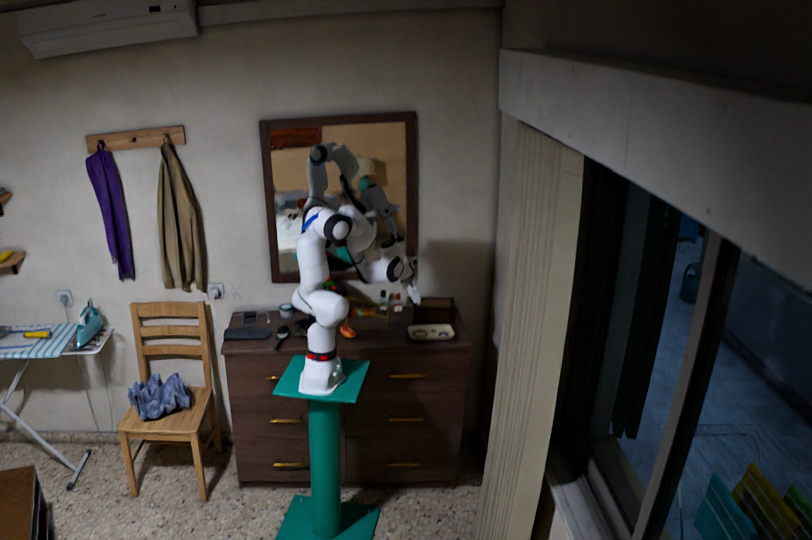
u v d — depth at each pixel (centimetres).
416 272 317.6
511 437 230.6
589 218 195.1
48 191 328.8
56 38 273.3
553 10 190.3
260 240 323.5
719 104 82.9
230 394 316.5
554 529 218.2
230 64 284.6
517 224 216.9
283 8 263.5
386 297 326.7
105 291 351.5
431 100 277.1
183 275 329.9
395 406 304.6
